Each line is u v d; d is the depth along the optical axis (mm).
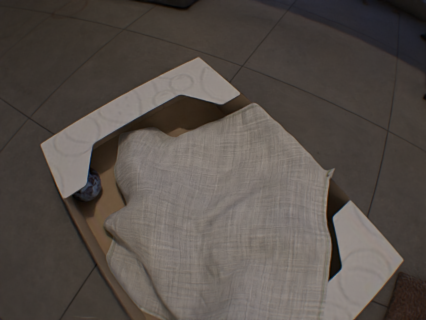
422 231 519
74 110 685
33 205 552
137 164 492
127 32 851
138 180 474
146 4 944
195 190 511
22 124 667
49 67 780
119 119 540
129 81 732
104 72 754
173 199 471
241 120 564
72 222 537
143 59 777
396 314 426
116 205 555
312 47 813
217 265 435
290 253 395
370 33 882
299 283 388
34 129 657
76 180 473
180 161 533
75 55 802
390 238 517
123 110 551
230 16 890
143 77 738
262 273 402
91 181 522
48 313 439
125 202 559
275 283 395
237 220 447
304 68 761
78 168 485
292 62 772
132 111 549
